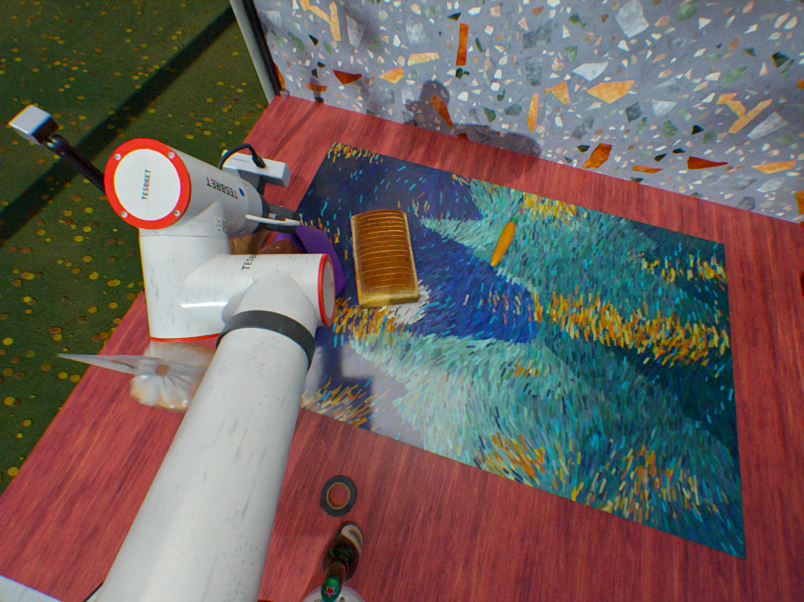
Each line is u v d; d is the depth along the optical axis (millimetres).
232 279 319
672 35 640
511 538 612
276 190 898
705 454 674
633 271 831
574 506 635
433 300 786
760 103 693
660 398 714
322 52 883
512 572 593
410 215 876
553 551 606
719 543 616
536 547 608
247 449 203
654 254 852
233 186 369
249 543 179
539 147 939
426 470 651
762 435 693
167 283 314
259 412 221
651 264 840
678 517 630
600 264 836
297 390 261
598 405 705
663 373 735
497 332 760
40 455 642
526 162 961
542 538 613
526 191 921
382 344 742
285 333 272
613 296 803
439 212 882
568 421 691
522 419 690
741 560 609
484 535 613
